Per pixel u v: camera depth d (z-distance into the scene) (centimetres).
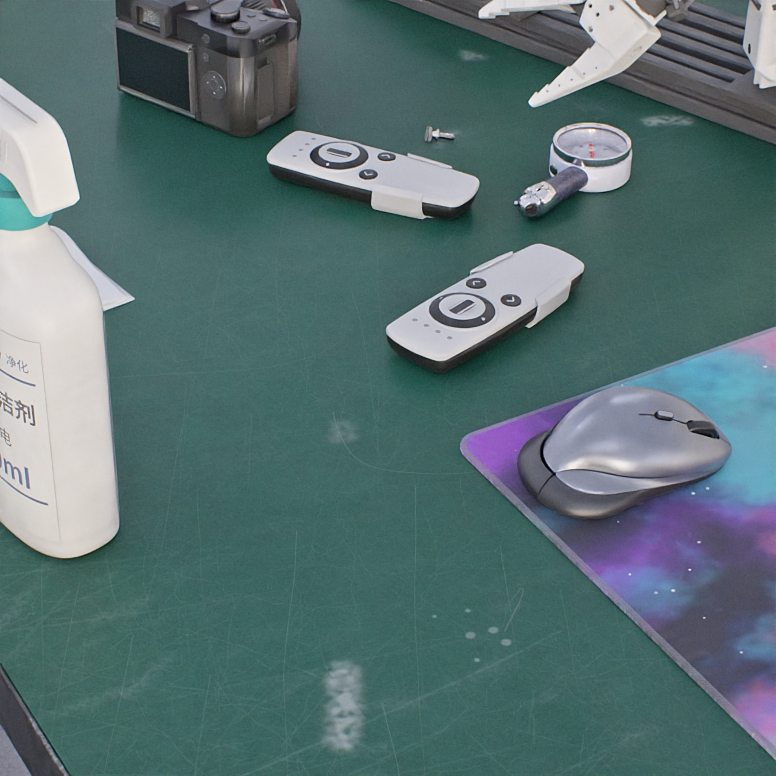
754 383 116.7
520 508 106.6
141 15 140.3
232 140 141.1
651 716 94.1
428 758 91.6
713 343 120.5
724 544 104.4
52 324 94.2
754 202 134.9
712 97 143.5
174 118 143.7
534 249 125.6
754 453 111.0
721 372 117.6
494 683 95.7
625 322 122.3
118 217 131.9
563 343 120.3
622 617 99.8
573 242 130.2
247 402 114.7
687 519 106.0
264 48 138.4
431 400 115.1
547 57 152.3
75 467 99.2
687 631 98.7
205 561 102.9
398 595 100.9
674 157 140.1
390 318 122.2
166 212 132.5
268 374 117.0
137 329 120.8
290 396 115.2
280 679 95.7
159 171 137.2
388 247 129.2
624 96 147.8
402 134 142.2
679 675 96.4
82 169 137.2
